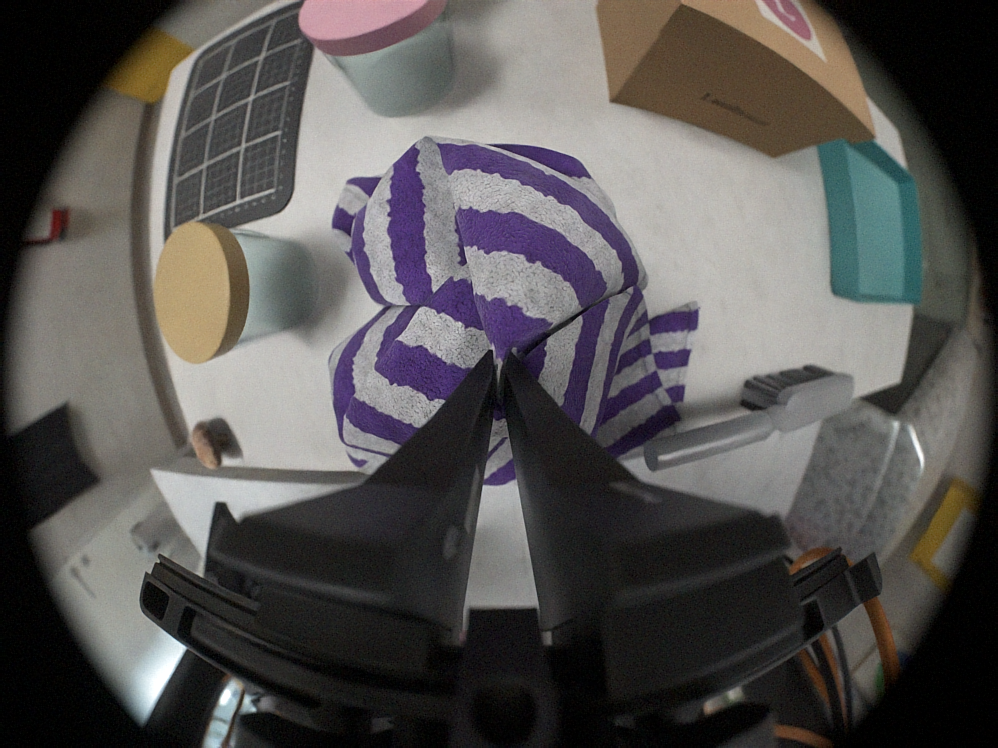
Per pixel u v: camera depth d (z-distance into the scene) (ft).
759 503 0.991
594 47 0.423
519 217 0.290
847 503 1.244
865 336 0.670
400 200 0.383
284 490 0.873
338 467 0.748
